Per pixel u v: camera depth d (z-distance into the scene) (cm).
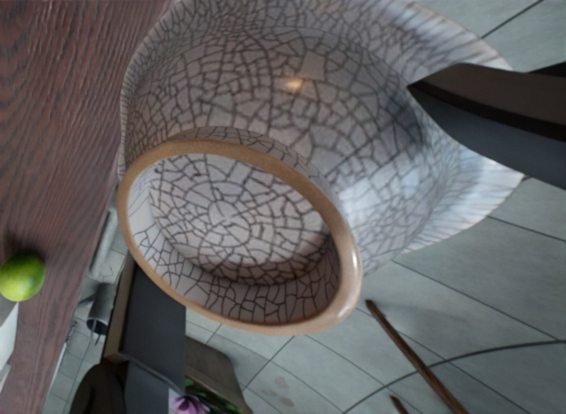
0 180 36.1
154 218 9.2
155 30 11.0
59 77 28.0
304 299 7.2
